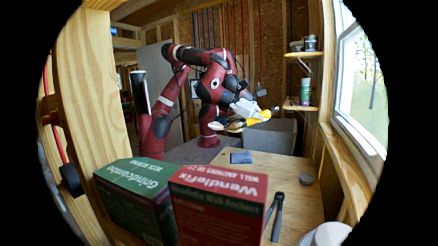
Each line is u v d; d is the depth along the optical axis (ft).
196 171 0.504
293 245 1.382
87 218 1.859
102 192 0.678
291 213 1.786
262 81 6.696
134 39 8.781
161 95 3.259
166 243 0.570
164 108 3.242
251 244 0.406
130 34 9.685
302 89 3.146
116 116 0.825
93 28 0.658
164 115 2.779
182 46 2.576
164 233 0.559
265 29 6.059
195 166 0.535
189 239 0.511
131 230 0.661
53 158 1.512
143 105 2.521
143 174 0.643
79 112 0.654
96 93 0.718
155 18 8.422
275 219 1.732
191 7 7.254
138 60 9.190
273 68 6.344
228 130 2.013
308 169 2.645
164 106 3.243
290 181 2.386
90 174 0.711
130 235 0.666
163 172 0.653
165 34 8.393
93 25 0.655
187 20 7.550
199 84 2.179
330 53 2.496
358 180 1.163
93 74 0.695
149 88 9.189
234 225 0.407
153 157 2.670
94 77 0.701
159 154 2.735
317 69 4.056
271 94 6.664
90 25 0.642
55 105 1.071
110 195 0.638
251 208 0.371
